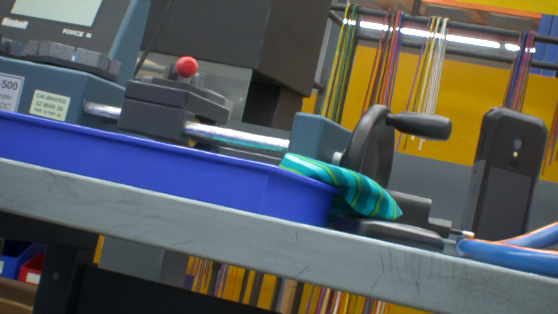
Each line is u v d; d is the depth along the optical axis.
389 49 4.196
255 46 2.678
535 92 4.477
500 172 0.992
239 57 2.688
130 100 0.971
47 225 1.370
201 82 1.013
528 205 1.006
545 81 4.471
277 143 0.932
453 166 1.636
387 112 0.945
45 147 0.764
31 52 1.031
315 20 2.936
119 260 1.755
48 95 0.996
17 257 4.950
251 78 2.843
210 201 0.722
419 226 0.903
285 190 0.748
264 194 0.715
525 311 0.629
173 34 2.755
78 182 0.723
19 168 0.738
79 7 1.134
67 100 0.990
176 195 0.730
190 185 0.728
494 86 4.529
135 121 0.967
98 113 0.986
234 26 2.703
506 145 0.994
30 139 0.768
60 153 0.759
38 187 0.732
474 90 4.551
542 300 0.627
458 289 0.641
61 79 0.995
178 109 0.956
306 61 2.930
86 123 1.000
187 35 2.742
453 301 0.641
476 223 0.983
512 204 0.998
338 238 0.667
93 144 0.753
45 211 0.728
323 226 0.834
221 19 2.717
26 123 0.770
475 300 0.638
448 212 1.641
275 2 2.696
